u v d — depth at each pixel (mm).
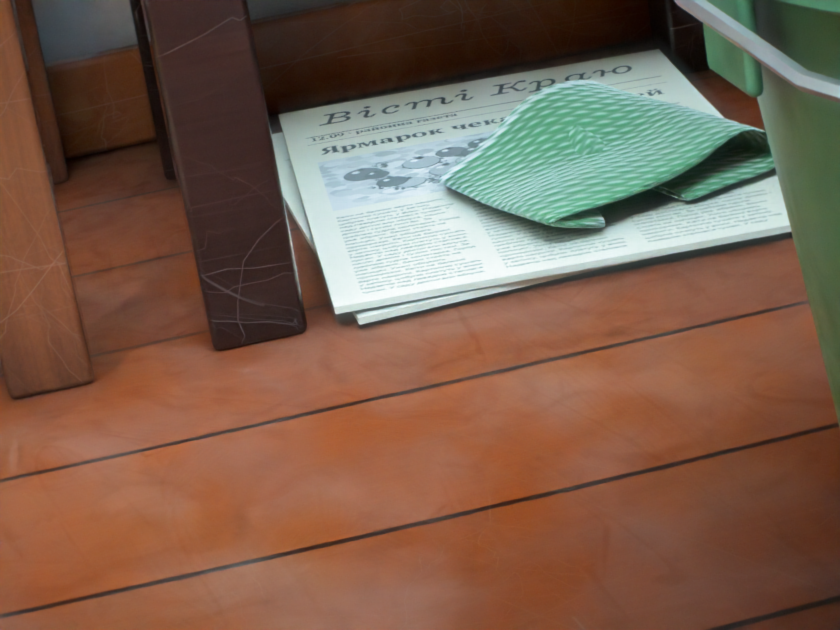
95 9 1172
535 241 908
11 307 841
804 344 782
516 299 872
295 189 1048
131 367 870
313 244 968
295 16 1181
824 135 450
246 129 840
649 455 717
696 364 782
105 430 812
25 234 832
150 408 826
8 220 829
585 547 663
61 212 1091
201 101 833
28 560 716
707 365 779
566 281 882
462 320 860
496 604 638
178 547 708
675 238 887
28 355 849
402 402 792
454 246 917
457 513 700
